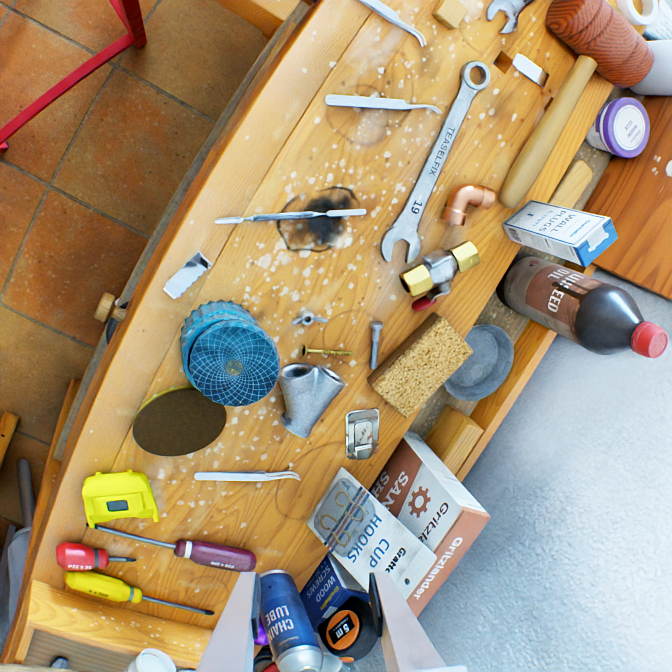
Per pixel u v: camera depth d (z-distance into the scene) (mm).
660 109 681
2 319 1156
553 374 730
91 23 1035
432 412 727
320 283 560
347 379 607
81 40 1039
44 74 1029
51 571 529
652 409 585
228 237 509
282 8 457
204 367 461
